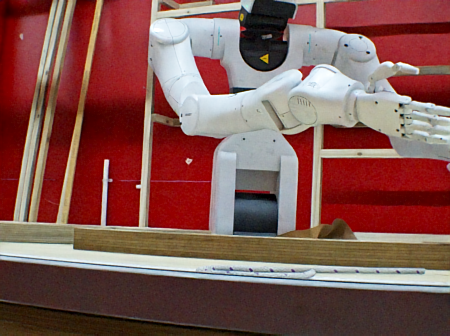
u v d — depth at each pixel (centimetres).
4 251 76.9
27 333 69.3
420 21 330.6
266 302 46.7
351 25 346.3
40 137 429.3
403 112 116.4
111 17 412.7
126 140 400.1
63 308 53.0
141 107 397.5
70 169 390.2
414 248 79.1
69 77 422.9
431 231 320.9
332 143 346.2
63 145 420.4
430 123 114.7
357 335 44.1
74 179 414.6
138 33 402.9
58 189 419.4
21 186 398.9
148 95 371.5
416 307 42.8
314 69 129.9
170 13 369.8
